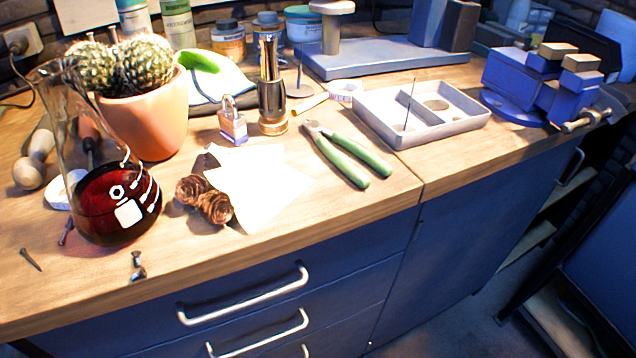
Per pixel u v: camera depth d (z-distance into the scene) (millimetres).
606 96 582
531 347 1050
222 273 327
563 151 635
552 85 458
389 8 976
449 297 965
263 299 367
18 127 489
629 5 799
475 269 889
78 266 283
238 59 660
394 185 385
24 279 264
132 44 301
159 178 385
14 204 341
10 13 514
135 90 338
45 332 288
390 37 738
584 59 392
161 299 342
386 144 449
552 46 419
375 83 597
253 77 595
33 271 272
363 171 403
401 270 598
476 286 1072
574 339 910
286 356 648
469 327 1131
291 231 333
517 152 464
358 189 378
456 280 860
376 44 689
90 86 299
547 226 1308
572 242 781
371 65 602
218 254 307
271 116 433
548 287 1075
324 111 510
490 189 552
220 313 350
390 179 393
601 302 717
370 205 365
